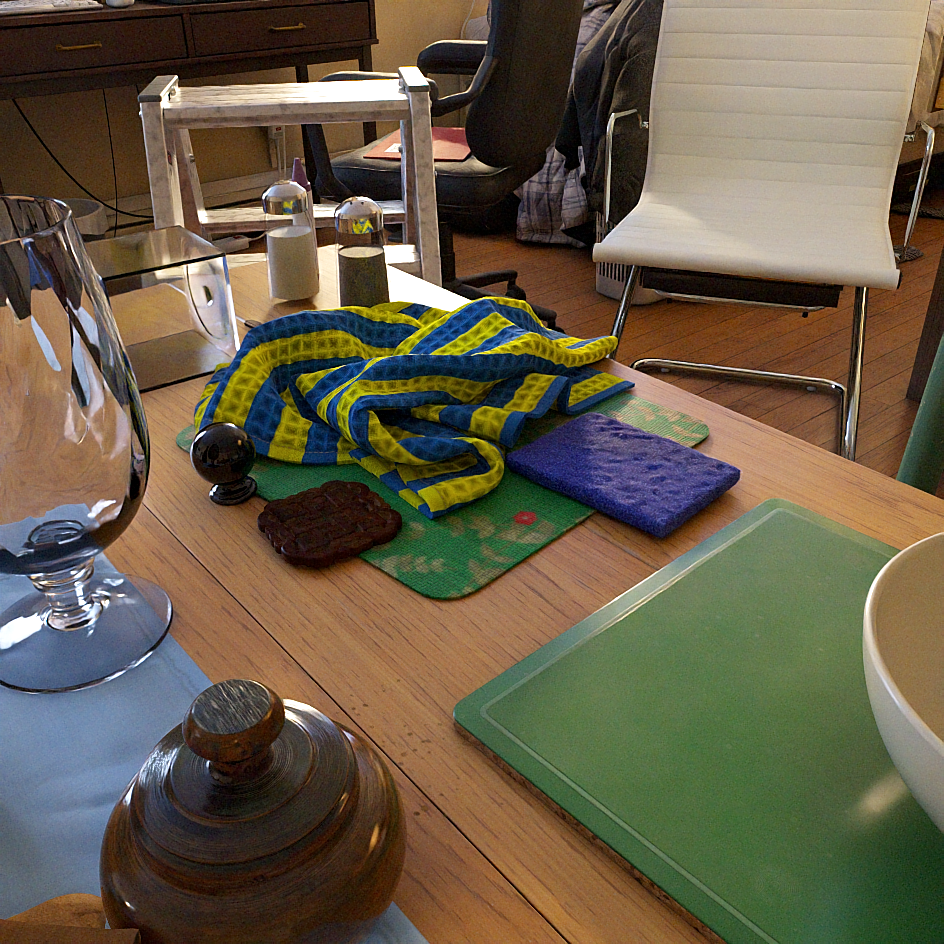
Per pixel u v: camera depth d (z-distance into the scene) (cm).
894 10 184.5
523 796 31.5
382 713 34.9
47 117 285.3
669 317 266.6
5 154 282.0
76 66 237.2
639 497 45.3
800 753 32.2
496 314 57.0
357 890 24.2
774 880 28.0
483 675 36.5
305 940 23.3
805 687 34.9
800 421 211.8
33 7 232.6
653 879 28.1
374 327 59.9
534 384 53.5
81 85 240.7
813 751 32.2
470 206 212.4
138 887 23.8
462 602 40.4
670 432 52.9
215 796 24.2
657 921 27.6
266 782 24.5
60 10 235.9
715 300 176.4
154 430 54.3
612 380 58.3
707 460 48.3
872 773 31.4
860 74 187.6
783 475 49.1
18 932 24.7
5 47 225.8
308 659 37.5
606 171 180.6
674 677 35.4
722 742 32.6
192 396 58.1
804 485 48.2
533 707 34.2
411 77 147.4
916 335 253.1
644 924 27.5
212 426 46.1
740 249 171.7
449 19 360.0
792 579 40.5
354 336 58.3
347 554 42.9
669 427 53.4
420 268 145.9
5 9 228.9
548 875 28.9
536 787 31.2
